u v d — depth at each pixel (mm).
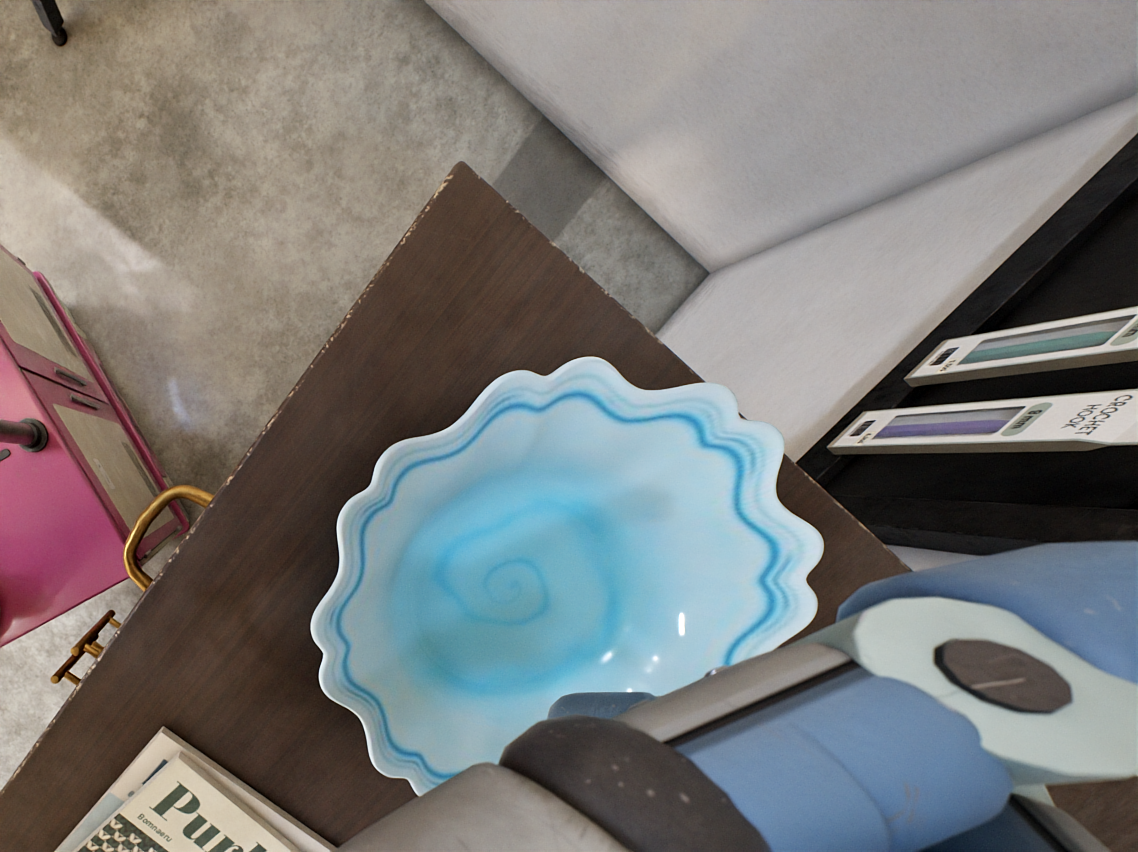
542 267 191
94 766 256
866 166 762
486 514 209
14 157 1072
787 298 829
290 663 237
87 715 249
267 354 1155
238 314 1136
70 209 1094
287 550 223
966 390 496
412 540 207
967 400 490
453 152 1041
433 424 207
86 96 1039
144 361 1169
